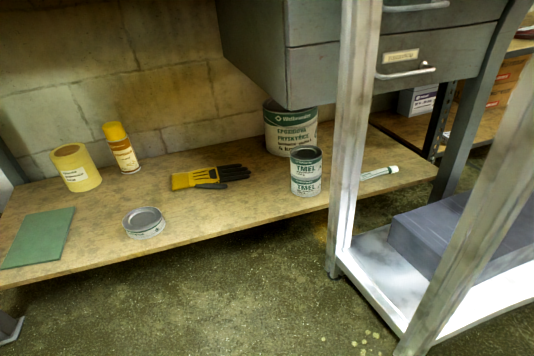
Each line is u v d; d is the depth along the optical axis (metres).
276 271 0.932
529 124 0.287
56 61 1.006
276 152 1.153
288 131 1.076
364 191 0.952
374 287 0.714
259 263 0.961
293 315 0.815
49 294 0.917
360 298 0.839
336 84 0.645
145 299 0.886
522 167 0.306
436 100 1.056
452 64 0.699
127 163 1.106
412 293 0.681
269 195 0.971
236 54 0.907
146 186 1.061
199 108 1.249
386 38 0.614
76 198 1.035
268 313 0.825
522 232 0.670
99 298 0.897
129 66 1.084
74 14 0.942
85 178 1.040
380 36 0.609
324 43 0.589
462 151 0.884
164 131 1.265
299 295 0.862
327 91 0.649
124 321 0.832
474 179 1.210
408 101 1.393
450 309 0.506
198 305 0.859
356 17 0.451
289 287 0.885
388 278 0.719
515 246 0.641
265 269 0.941
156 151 1.308
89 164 1.041
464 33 0.658
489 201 0.362
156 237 0.860
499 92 1.385
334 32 0.578
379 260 0.763
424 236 0.689
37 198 1.052
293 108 0.650
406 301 0.667
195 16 1.050
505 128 0.309
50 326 0.829
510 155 0.321
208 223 0.889
